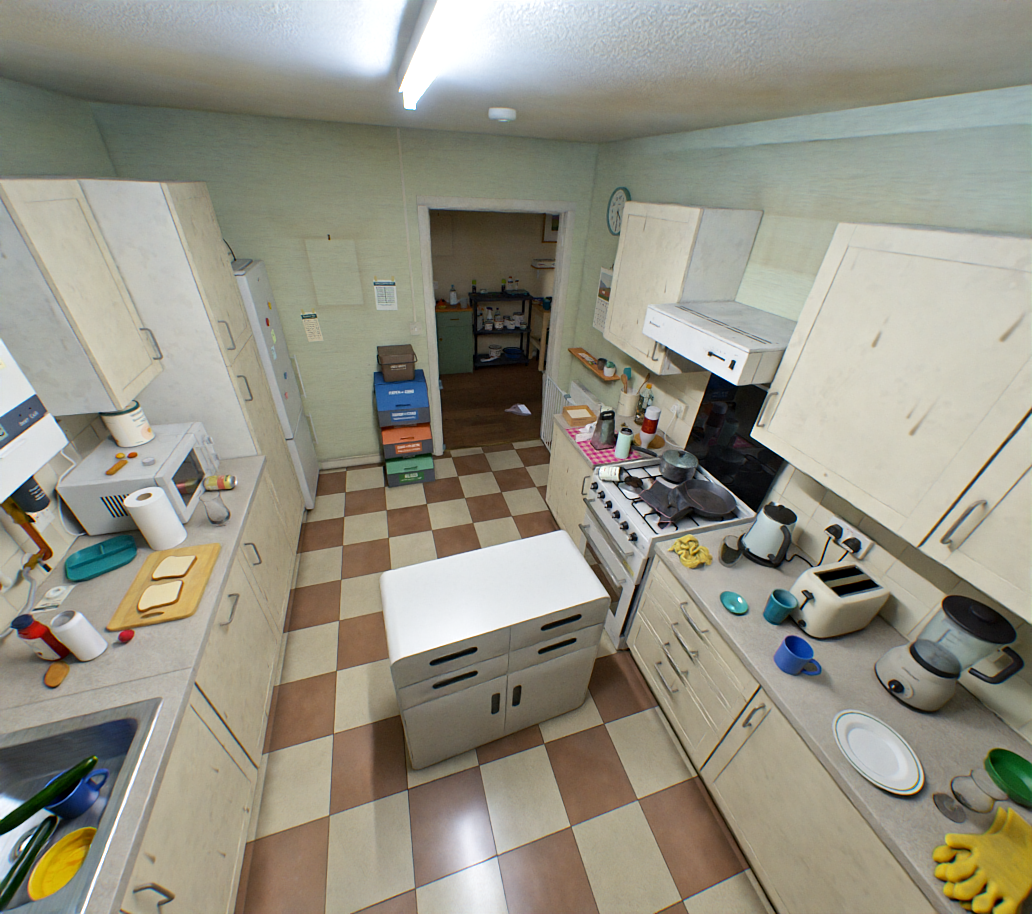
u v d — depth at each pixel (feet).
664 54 3.062
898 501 3.692
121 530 5.479
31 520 4.530
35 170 5.586
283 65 3.932
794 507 5.831
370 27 2.812
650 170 7.853
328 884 4.909
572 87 4.225
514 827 5.416
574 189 9.781
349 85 4.661
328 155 8.156
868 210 4.533
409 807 5.542
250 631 5.744
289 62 3.813
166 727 3.636
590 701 6.784
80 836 3.313
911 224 3.999
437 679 4.788
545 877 5.037
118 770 3.761
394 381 10.248
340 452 11.690
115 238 5.141
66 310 4.367
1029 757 3.727
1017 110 3.426
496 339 19.223
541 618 4.862
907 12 2.192
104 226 5.053
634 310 7.137
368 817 5.438
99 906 2.745
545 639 5.152
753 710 4.350
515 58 3.344
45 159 5.790
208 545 5.334
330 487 11.135
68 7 2.725
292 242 8.744
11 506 4.289
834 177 4.816
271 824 5.339
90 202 4.906
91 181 4.815
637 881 5.041
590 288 10.632
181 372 6.147
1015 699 3.883
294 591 8.323
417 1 2.362
